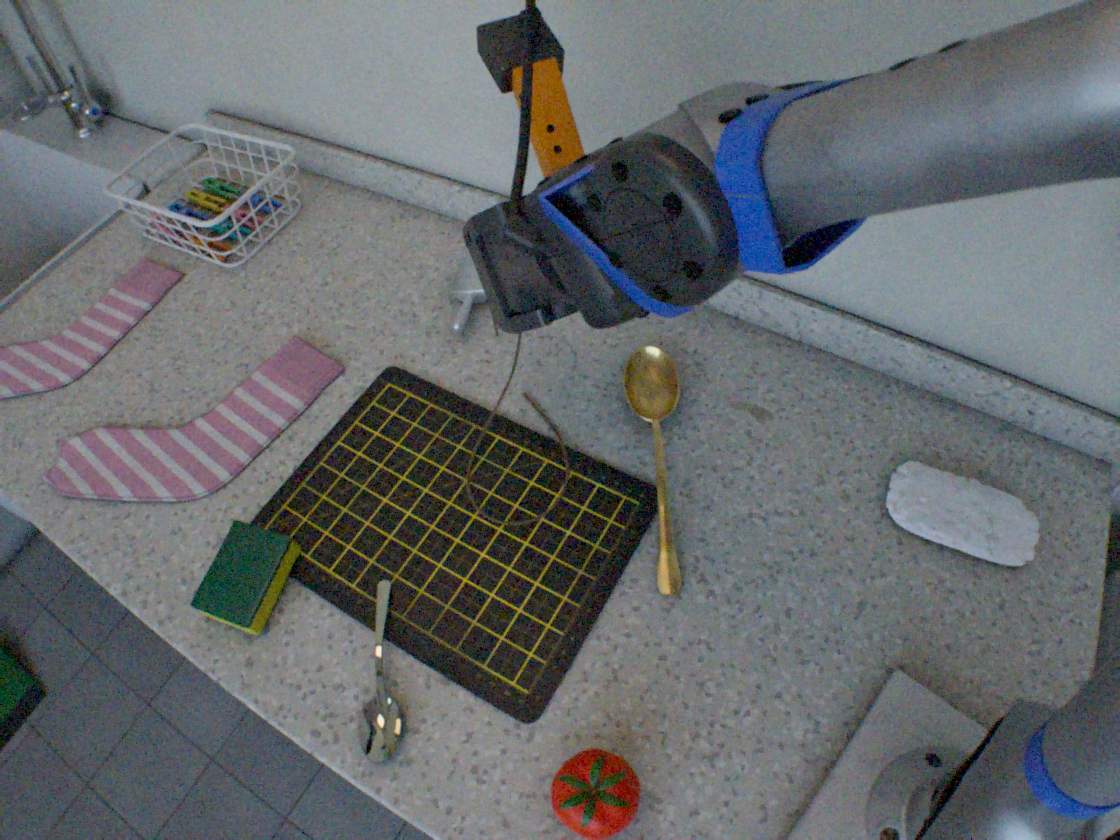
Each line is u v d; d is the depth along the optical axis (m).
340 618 0.523
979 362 0.602
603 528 0.564
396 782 0.448
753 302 0.677
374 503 0.582
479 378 0.666
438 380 0.666
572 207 0.288
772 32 0.485
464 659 0.500
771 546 0.552
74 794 1.166
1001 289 0.538
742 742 0.460
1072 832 0.274
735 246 0.226
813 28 0.467
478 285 0.738
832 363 0.666
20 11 0.866
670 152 0.218
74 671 1.321
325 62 0.740
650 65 0.557
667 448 0.613
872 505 0.571
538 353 0.683
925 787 0.388
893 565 0.536
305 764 1.223
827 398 0.641
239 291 0.753
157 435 0.627
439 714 0.478
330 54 0.727
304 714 0.477
